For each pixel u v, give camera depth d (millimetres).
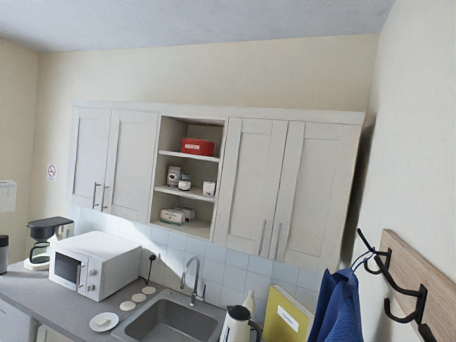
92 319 1313
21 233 2310
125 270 1646
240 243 1182
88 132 1565
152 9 1277
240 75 1505
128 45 1786
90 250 1576
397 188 600
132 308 1451
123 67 1855
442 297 307
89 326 1284
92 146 1554
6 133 2084
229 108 1165
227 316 1211
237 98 1516
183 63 1656
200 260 1635
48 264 1777
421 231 437
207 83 1591
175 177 1423
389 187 665
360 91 1261
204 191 1309
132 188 1438
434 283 330
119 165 1472
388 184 678
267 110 1096
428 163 454
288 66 1395
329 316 559
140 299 1537
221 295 1582
